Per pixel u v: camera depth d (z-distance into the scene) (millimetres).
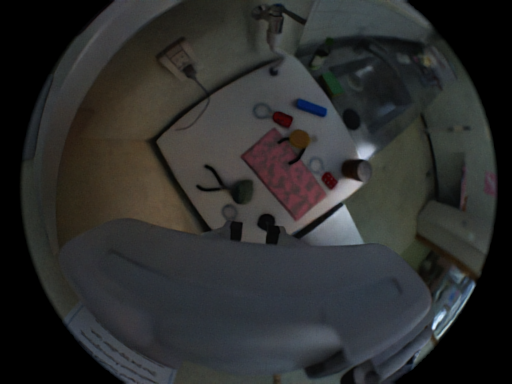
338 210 639
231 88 410
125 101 216
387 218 1466
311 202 474
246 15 171
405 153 1301
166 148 446
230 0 111
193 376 86
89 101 118
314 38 336
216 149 448
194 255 61
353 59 440
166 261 52
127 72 150
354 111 494
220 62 318
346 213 642
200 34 181
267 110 425
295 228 496
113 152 272
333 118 425
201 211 486
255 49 325
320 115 416
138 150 387
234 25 194
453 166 812
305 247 80
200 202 480
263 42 302
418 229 1483
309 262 65
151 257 51
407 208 1444
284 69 394
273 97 416
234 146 446
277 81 404
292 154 448
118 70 127
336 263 63
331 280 51
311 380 216
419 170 1336
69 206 105
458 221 602
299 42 347
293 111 424
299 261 66
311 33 300
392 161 1328
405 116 483
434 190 1391
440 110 699
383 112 641
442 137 888
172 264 51
